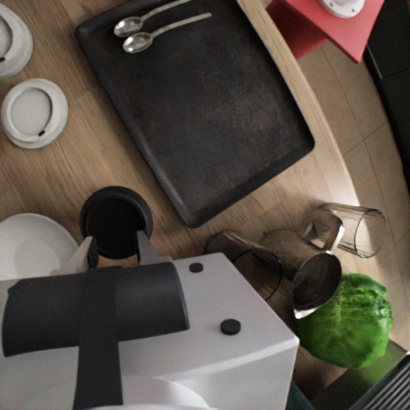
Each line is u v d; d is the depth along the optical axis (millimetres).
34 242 275
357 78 1473
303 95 359
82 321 56
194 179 327
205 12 305
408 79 1231
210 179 332
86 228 203
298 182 370
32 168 276
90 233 206
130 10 278
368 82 1502
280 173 345
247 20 312
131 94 295
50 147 280
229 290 90
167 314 69
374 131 1549
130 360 58
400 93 1325
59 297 65
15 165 270
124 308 67
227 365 57
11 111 250
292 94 338
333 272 302
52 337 59
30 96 254
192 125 319
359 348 279
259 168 348
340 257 409
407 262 1804
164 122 310
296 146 359
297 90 356
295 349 63
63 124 276
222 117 328
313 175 376
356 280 328
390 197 1651
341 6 378
